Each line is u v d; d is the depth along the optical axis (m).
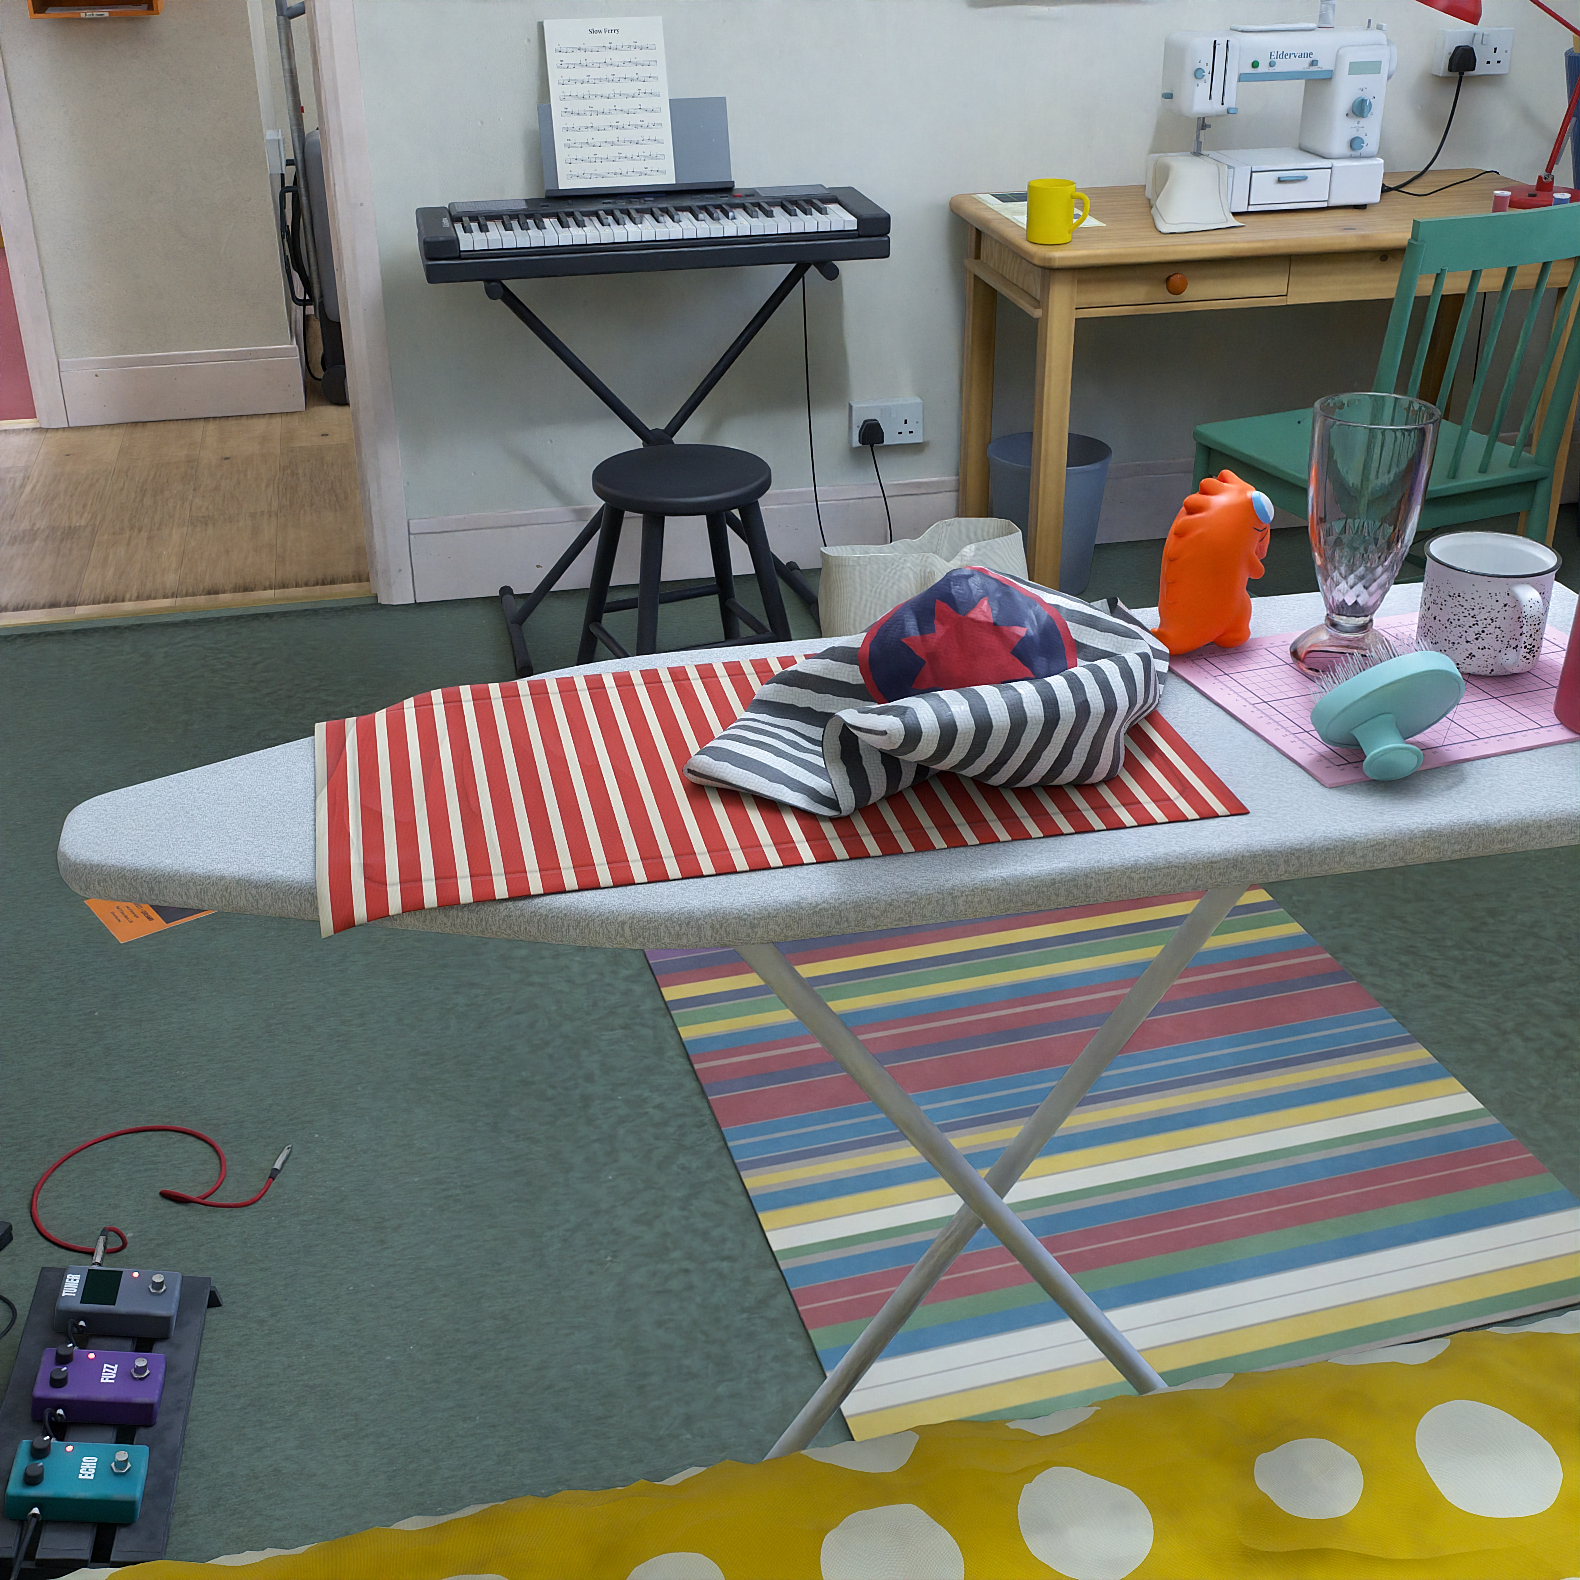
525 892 1.120
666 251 3.326
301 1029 2.559
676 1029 2.552
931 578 3.078
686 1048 2.506
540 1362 2.016
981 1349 2.021
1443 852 1.197
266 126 5.011
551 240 3.284
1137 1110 2.380
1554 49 3.895
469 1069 2.476
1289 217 3.510
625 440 3.846
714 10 3.524
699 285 3.740
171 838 1.185
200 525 4.301
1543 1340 1.265
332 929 1.106
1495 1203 2.220
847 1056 1.355
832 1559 1.100
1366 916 2.790
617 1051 2.509
